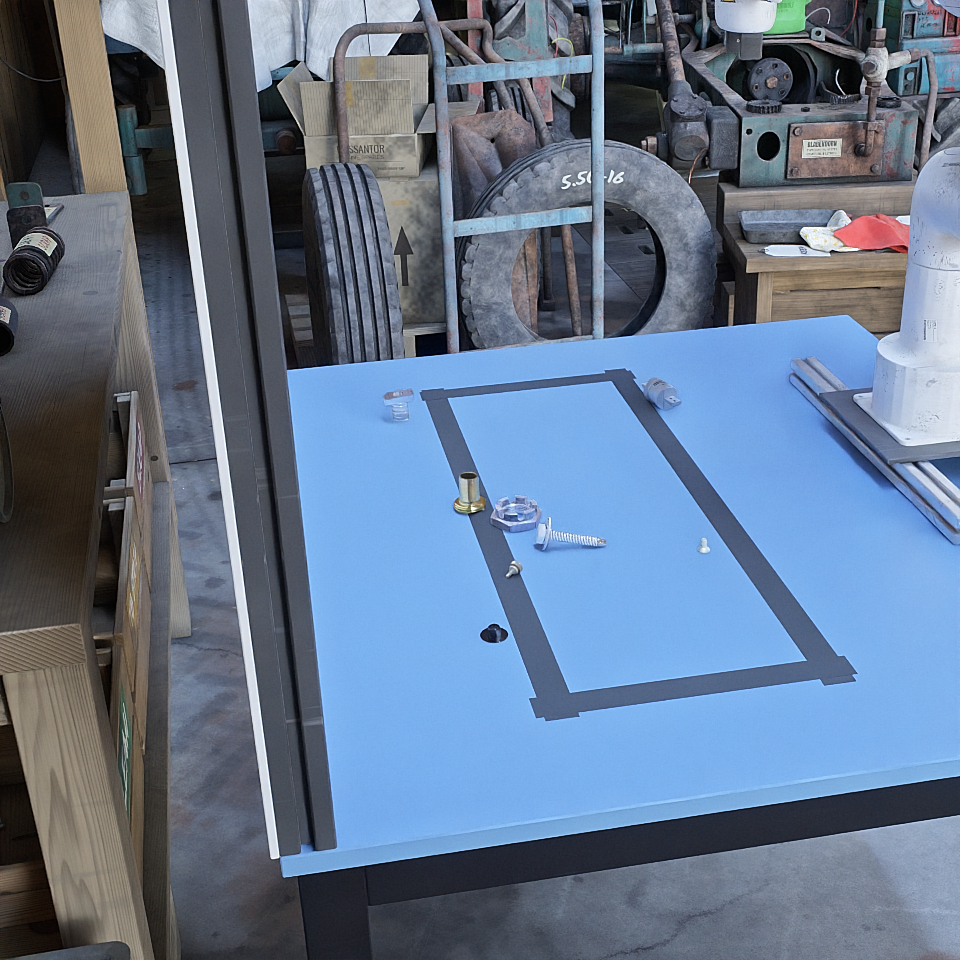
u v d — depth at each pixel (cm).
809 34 419.5
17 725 119.0
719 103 381.0
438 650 118.1
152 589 221.5
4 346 171.9
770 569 128.1
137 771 171.3
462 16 811.4
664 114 367.1
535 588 126.7
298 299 407.8
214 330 78.6
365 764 104.7
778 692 111.0
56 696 118.6
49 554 125.0
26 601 117.8
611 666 115.1
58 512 132.4
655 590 125.6
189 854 215.8
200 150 74.2
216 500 324.2
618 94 727.6
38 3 654.8
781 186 364.2
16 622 114.8
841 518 136.5
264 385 80.6
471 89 407.0
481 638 119.4
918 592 123.7
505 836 98.4
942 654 114.9
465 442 155.4
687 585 126.2
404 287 380.7
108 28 412.9
